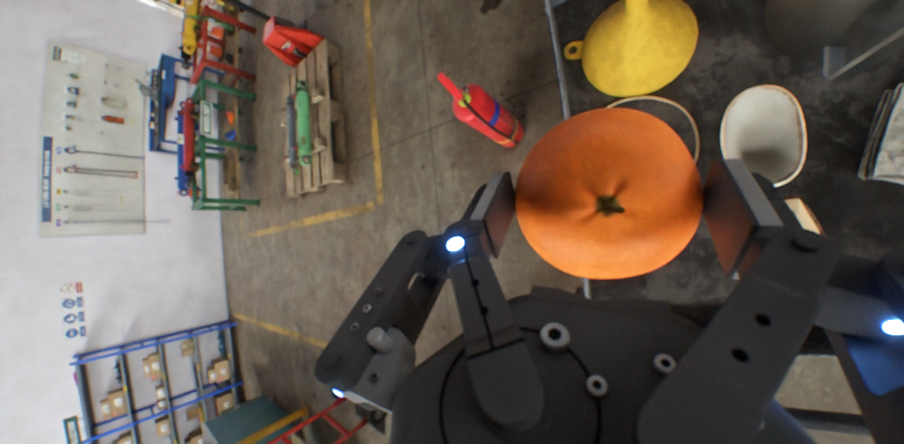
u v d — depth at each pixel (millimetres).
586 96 400
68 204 2775
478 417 50
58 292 2659
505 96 1350
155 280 3475
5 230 2346
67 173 2779
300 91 2030
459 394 55
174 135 3786
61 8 2728
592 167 89
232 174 3069
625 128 87
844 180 246
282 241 2856
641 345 50
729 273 72
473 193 1476
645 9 279
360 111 2019
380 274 91
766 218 60
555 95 1210
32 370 2398
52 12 2664
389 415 1943
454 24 1511
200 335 3843
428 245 100
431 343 1682
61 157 2736
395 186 1821
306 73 2229
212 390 3866
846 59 237
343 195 2170
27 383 2353
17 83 2447
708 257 323
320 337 2463
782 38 256
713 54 309
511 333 53
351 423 2238
